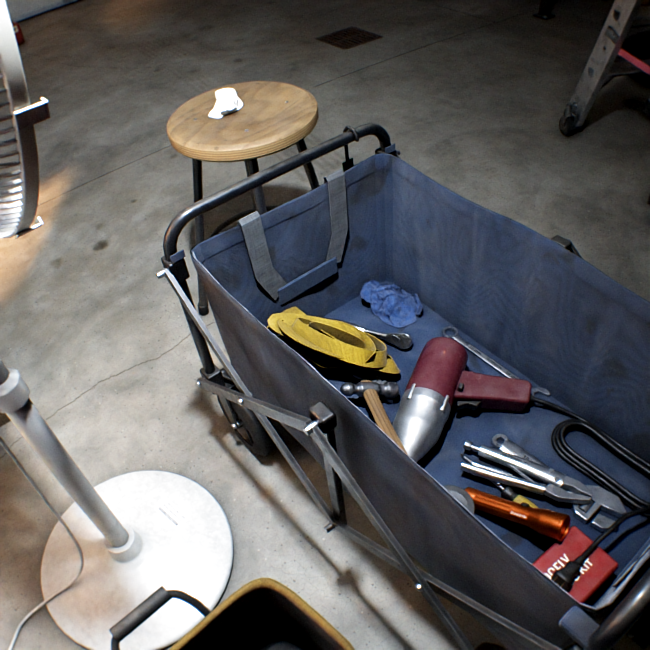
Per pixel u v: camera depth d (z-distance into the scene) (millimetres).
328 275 1210
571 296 943
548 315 1003
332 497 900
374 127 1106
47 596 1082
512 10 3286
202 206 954
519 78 2595
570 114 2144
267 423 956
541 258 954
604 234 1778
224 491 1263
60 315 1694
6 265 1889
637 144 2146
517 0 3424
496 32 3027
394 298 1256
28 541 1193
